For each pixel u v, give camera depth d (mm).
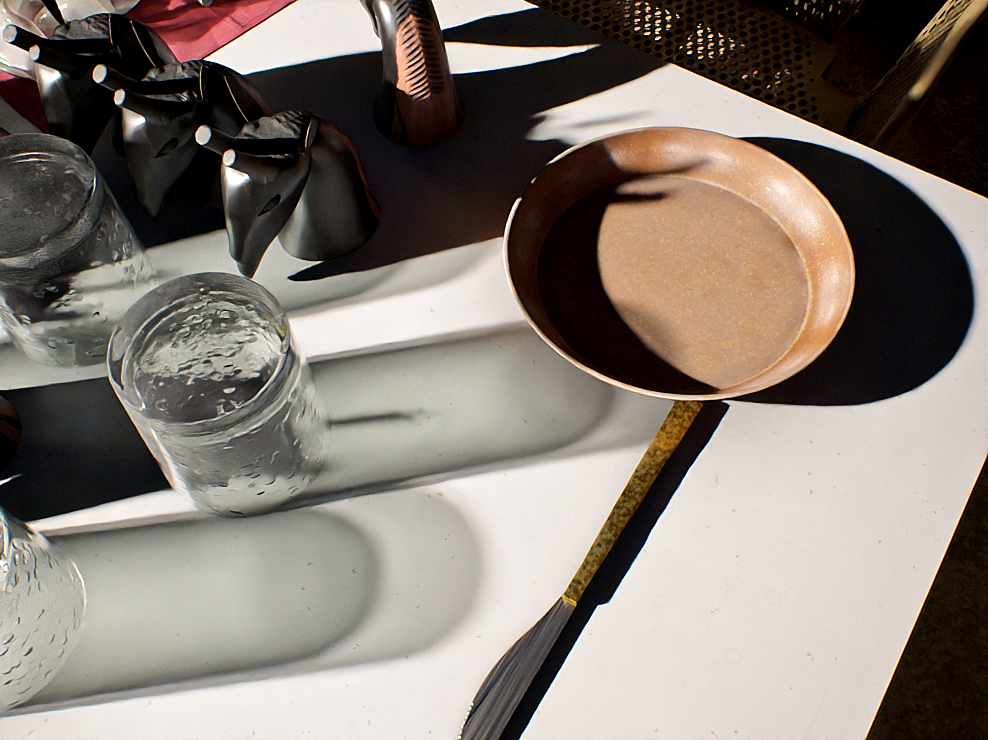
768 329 483
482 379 479
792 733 392
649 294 496
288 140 452
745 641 412
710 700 399
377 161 553
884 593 422
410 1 506
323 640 412
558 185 523
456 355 486
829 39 1022
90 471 453
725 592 423
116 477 452
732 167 530
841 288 476
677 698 400
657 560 430
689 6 1057
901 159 1539
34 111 573
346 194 497
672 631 414
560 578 426
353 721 395
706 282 499
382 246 521
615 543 432
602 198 531
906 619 416
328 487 449
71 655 409
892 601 420
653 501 445
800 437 462
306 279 510
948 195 539
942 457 456
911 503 444
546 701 399
